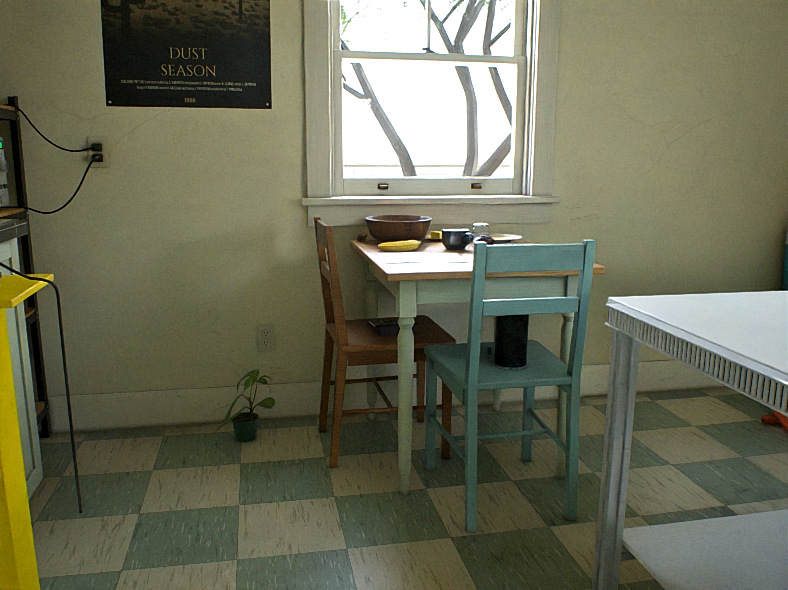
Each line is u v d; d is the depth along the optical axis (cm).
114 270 263.6
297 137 266.9
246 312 277.0
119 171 256.7
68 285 261.4
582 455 252.4
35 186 252.0
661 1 284.3
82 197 256.0
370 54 270.7
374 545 193.6
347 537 197.7
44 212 247.2
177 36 250.7
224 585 174.8
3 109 228.6
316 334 284.5
